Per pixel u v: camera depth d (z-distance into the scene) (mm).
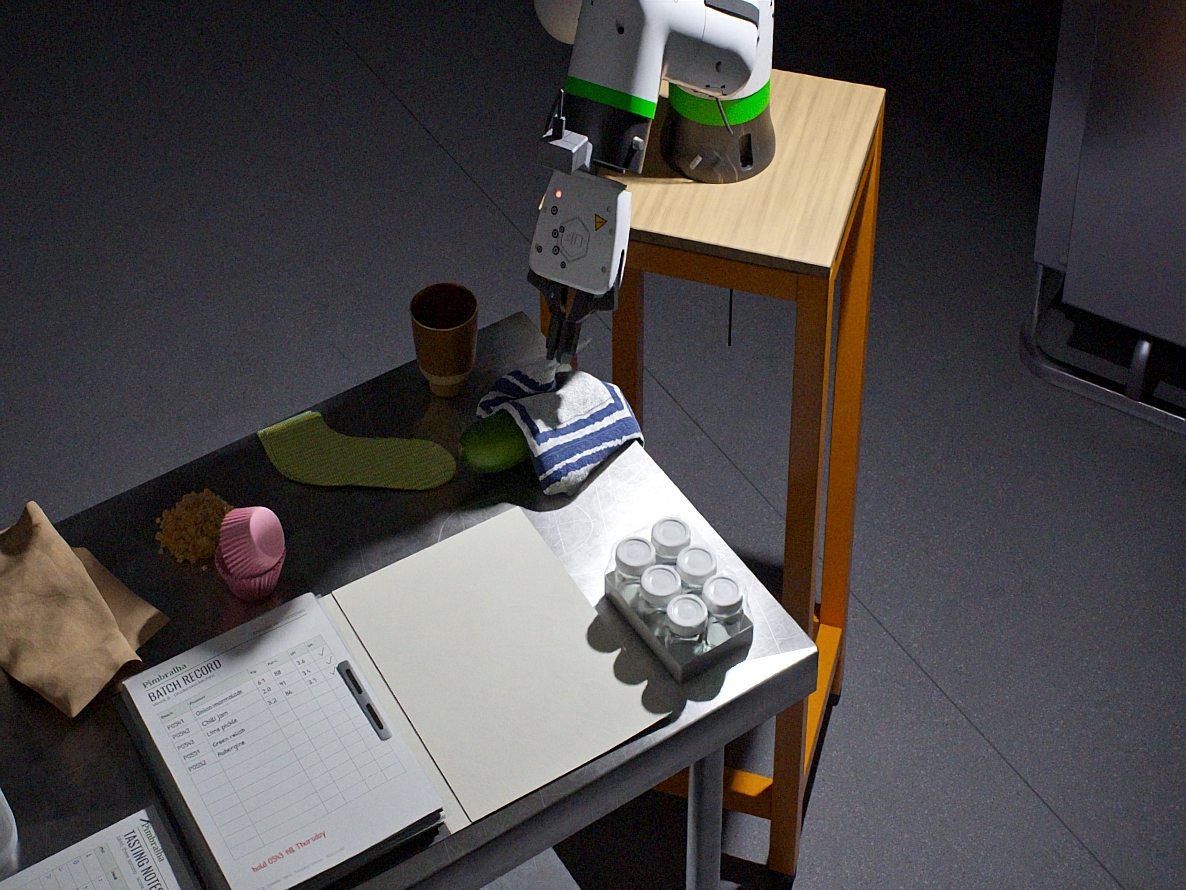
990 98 4672
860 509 3738
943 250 4277
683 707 2105
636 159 2315
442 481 2341
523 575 2235
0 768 2058
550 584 2224
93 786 2041
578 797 2037
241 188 4457
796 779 3044
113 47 4863
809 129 2820
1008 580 3608
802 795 3106
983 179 4452
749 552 3664
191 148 4566
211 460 2374
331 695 2090
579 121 2298
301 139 4586
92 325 4132
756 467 3819
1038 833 3223
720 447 3859
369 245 4309
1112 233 3784
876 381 3987
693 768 2262
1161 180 3685
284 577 2241
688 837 2322
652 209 2695
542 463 2315
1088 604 3566
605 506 2314
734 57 2370
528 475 2351
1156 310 3805
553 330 2350
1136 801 3264
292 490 2337
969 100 4667
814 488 2779
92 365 4045
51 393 3987
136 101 4700
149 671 2116
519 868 2779
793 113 2848
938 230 4325
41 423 3926
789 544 2838
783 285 2643
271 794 2003
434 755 2061
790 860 3127
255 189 4454
